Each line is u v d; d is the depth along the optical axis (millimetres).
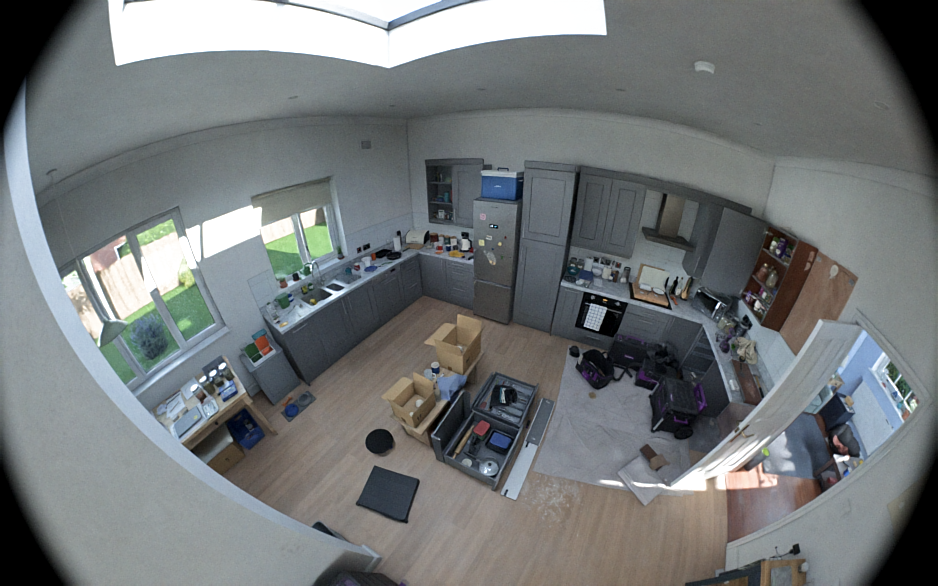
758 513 970
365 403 2632
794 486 936
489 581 1177
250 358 2217
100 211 668
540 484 1864
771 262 1572
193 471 331
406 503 1663
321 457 2004
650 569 1016
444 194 3801
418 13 981
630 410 2405
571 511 1613
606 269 3198
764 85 477
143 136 712
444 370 2523
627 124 2302
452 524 1586
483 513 1668
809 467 962
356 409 2551
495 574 1224
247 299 2321
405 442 2251
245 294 2287
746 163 1680
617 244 2816
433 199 3929
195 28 302
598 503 1632
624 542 1282
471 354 2520
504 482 1906
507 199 3066
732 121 1157
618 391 2685
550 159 3008
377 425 2399
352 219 3442
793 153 985
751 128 1076
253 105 1290
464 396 2277
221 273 1975
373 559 1199
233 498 426
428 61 1255
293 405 2451
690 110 1363
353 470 1941
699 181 2144
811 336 619
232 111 1219
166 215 1338
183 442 1152
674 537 1176
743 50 358
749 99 693
